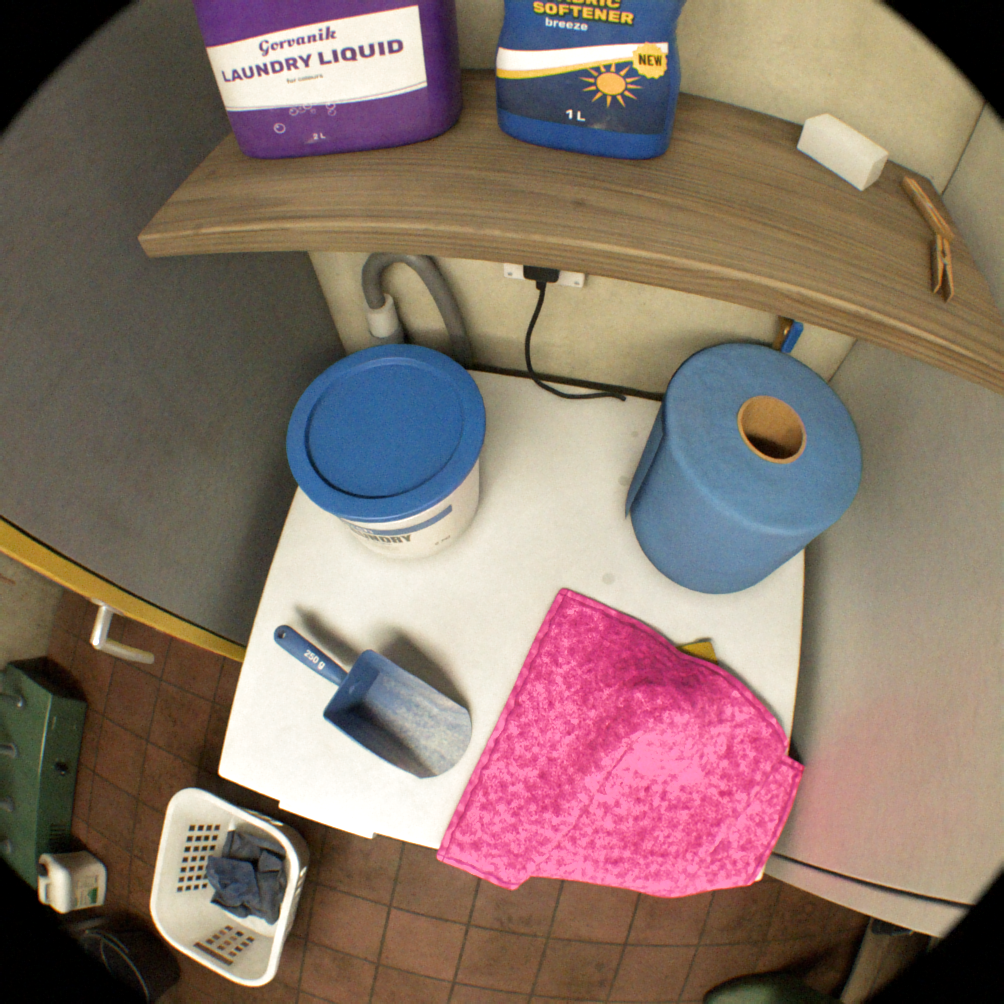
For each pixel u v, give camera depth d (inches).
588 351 27.81
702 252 10.22
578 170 11.44
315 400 20.03
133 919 39.55
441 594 23.19
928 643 13.37
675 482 18.00
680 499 18.22
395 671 20.28
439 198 11.04
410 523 19.67
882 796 13.06
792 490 16.60
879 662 16.11
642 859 18.18
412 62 9.76
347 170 11.78
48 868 32.92
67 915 37.58
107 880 41.46
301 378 26.94
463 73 14.27
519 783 19.76
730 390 18.18
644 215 10.71
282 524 27.75
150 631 55.46
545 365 29.61
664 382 28.66
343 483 18.88
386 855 46.11
